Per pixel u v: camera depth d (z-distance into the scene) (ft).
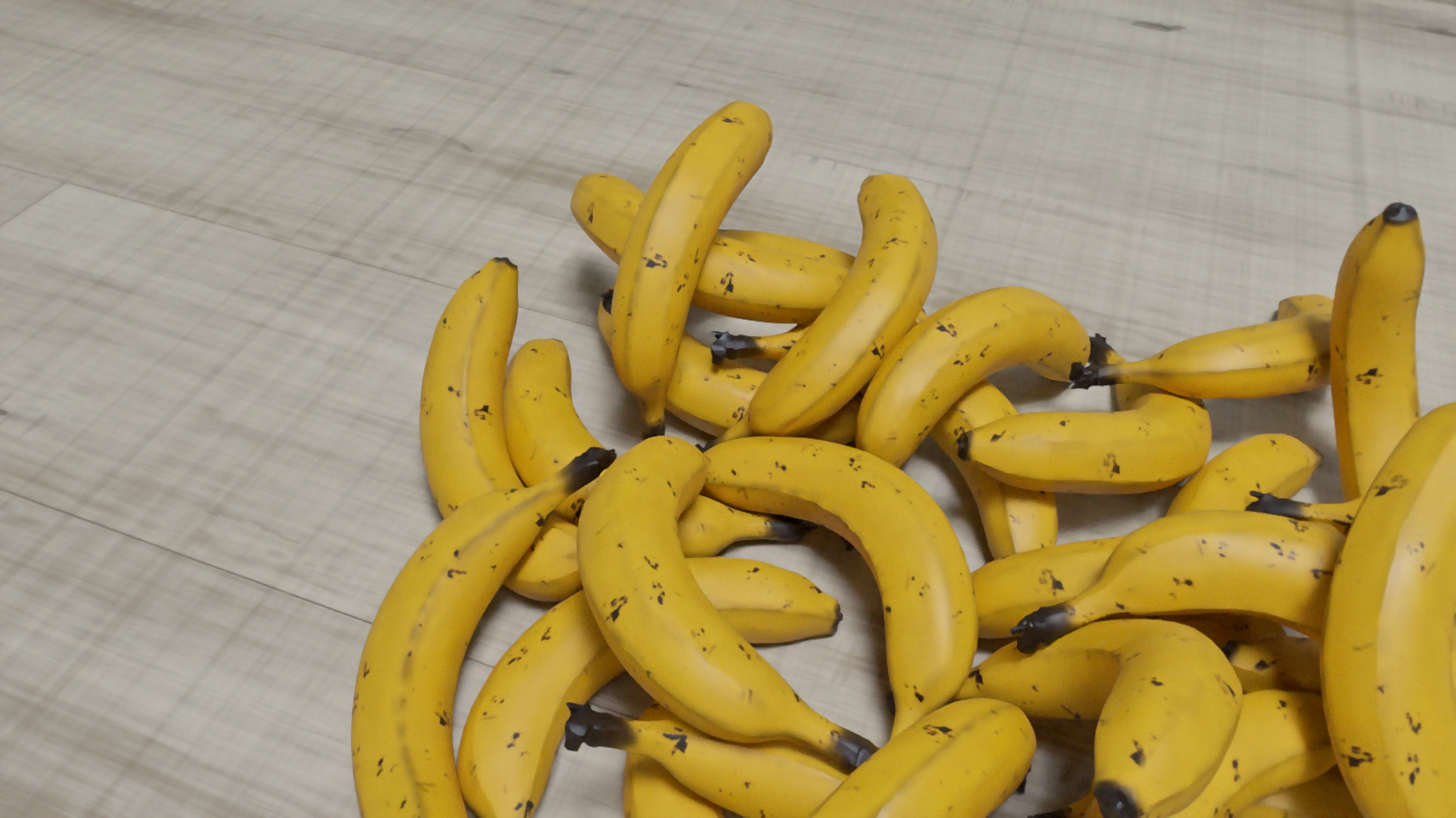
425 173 2.433
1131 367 1.814
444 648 1.471
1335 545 1.333
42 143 2.484
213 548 1.710
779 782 1.290
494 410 1.738
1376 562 1.221
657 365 1.707
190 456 1.841
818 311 1.794
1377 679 1.194
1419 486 1.234
